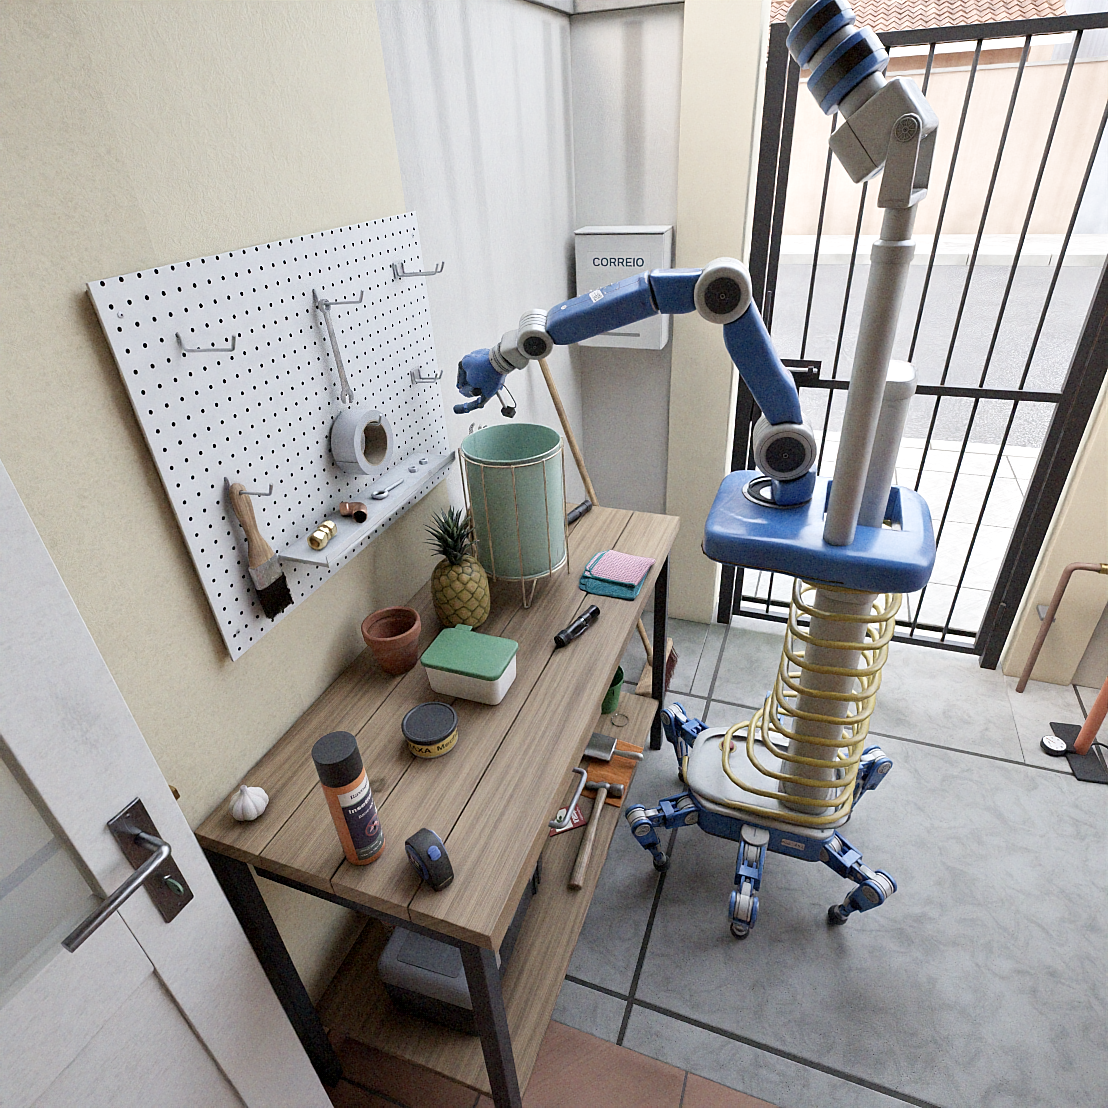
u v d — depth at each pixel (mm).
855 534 1237
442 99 1406
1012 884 1806
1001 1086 1435
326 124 1111
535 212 1905
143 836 800
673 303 1207
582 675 1309
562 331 1276
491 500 1384
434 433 1525
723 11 1790
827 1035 1530
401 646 1284
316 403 1151
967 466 3951
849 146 912
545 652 1373
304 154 1076
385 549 1449
